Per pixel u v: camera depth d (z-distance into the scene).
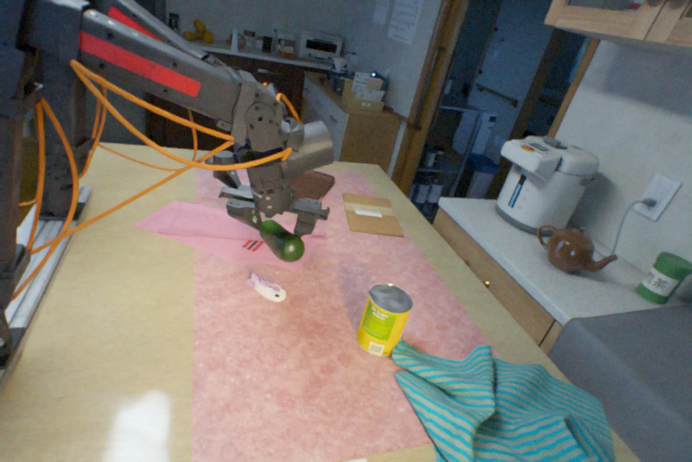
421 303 0.853
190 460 0.492
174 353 0.620
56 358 0.572
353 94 2.378
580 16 1.013
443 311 0.845
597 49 1.309
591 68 1.327
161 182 0.493
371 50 2.898
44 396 0.523
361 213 1.141
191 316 0.692
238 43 3.067
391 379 0.662
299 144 0.519
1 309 0.479
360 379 0.649
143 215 0.925
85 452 0.476
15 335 0.549
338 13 3.452
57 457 0.466
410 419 0.603
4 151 0.400
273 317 0.728
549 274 1.038
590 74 1.330
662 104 1.131
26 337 0.585
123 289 0.713
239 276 0.807
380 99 2.441
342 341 0.713
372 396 0.625
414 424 0.597
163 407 0.542
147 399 0.547
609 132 1.268
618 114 1.243
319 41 3.230
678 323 0.960
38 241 0.730
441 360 0.718
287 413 0.570
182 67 0.423
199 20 3.030
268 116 0.475
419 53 2.303
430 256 1.033
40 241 0.731
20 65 0.358
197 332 0.662
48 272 0.669
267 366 0.633
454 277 0.971
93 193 0.961
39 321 0.619
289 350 0.670
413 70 2.362
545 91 6.071
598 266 1.020
